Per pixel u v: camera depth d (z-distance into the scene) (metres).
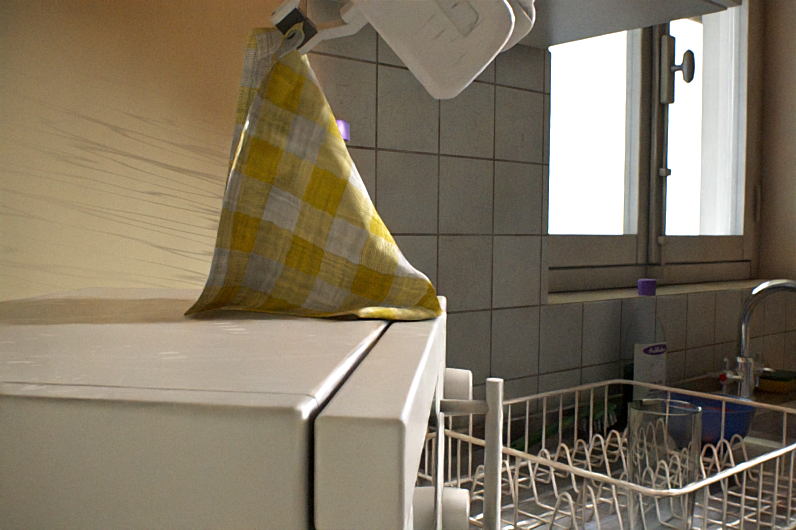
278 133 0.510
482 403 0.548
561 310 1.242
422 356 0.358
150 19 0.809
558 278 1.453
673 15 0.981
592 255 1.506
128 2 0.793
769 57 1.910
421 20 0.487
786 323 1.754
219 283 0.498
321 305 0.524
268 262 0.530
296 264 0.527
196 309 0.495
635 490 0.648
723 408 1.001
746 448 1.161
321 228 0.507
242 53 0.877
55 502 0.253
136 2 0.798
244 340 0.388
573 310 1.262
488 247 1.131
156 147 0.821
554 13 0.985
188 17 0.835
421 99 1.038
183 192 0.842
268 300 0.534
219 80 0.861
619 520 0.777
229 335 0.405
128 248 0.807
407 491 0.247
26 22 0.732
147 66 0.810
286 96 0.508
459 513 0.621
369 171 0.990
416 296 0.509
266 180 0.515
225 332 0.416
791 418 1.450
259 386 0.276
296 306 0.526
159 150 0.823
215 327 0.437
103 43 0.780
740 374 1.445
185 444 0.246
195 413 0.246
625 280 1.587
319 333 0.417
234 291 0.524
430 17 0.487
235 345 0.371
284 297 0.532
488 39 0.498
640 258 1.606
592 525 0.856
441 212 1.071
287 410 0.244
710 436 1.096
